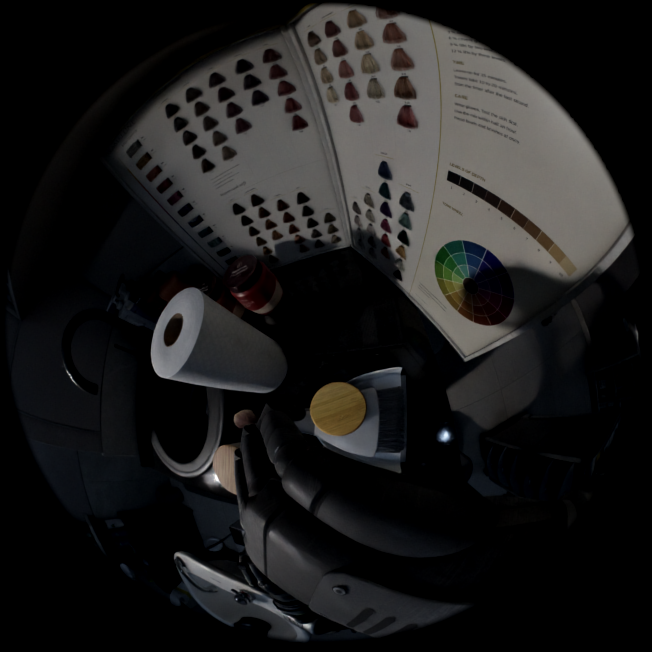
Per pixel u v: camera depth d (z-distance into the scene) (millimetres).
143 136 94
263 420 61
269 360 302
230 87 91
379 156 173
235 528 428
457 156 94
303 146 220
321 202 335
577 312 687
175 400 536
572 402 498
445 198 145
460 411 908
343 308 366
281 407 71
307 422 268
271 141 201
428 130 94
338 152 225
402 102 82
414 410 280
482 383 926
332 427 245
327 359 359
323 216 368
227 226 340
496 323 177
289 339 368
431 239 209
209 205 280
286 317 391
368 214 293
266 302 388
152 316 445
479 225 129
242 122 154
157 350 177
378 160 180
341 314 362
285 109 151
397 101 85
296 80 106
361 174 230
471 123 56
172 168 180
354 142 182
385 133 134
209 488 287
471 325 230
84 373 240
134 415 395
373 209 276
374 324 337
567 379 604
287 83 108
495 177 78
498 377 897
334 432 240
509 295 138
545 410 633
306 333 364
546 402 652
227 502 950
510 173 63
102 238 221
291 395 346
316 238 425
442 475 214
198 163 195
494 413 816
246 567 68
